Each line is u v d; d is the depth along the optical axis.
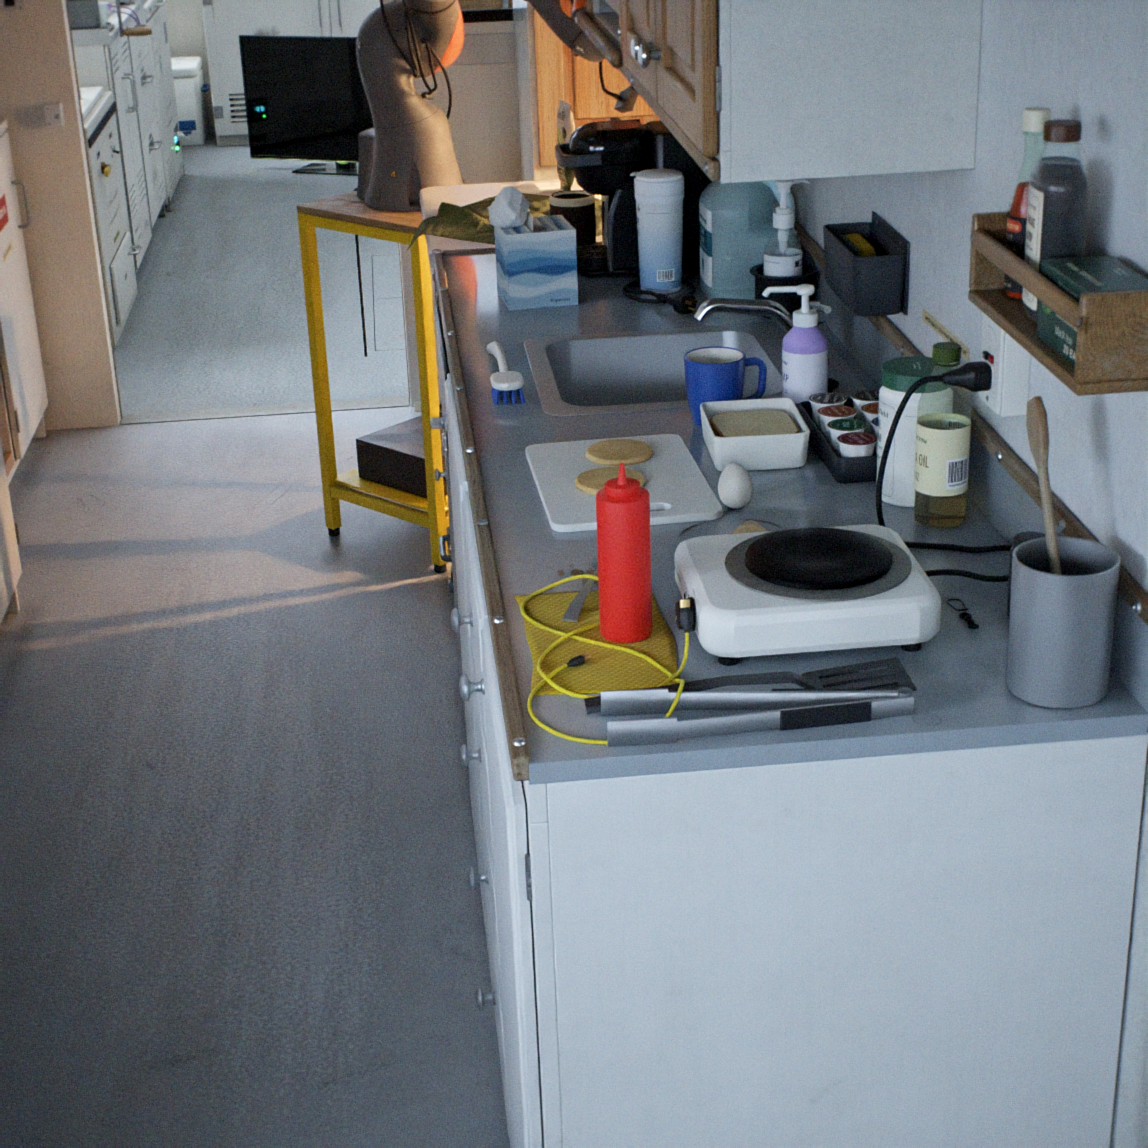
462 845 3.419
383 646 4.190
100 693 4.026
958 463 2.258
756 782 1.830
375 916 3.220
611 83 4.854
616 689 1.929
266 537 4.797
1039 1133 2.032
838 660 1.975
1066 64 1.956
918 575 2.007
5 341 4.999
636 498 1.972
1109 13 1.833
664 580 2.179
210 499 5.056
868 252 2.671
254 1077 2.839
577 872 1.848
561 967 1.888
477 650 2.373
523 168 5.291
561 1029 1.917
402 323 6.548
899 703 1.853
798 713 1.833
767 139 2.244
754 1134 1.993
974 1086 1.999
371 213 4.364
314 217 4.444
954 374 2.161
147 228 7.466
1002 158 2.180
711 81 2.215
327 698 3.969
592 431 2.659
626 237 3.380
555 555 2.256
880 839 1.869
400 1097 2.785
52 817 3.559
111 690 4.037
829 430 2.507
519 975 1.917
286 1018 2.969
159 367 6.170
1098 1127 2.037
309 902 3.266
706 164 2.272
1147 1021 1.987
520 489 2.461
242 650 4.196
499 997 2.562
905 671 1.921
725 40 2.195
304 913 3.236
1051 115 2.011
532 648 2.023
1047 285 1.783
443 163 4.379
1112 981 1.965
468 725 3.144
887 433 2.336
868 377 2.840
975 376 2.155
